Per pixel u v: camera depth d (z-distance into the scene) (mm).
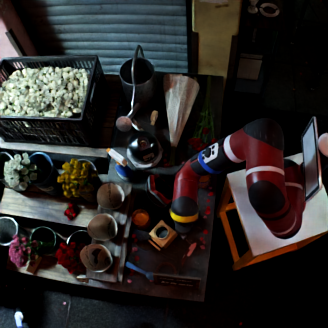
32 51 2097
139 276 1536
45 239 2059
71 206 1920
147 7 1744
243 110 2636
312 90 2649
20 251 1610
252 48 2189
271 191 868
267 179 869
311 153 1131
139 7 1751
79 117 1673
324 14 2948
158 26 1875
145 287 1515
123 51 2124
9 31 1788
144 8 1752
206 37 1665
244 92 2611
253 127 940
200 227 1591
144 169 1720
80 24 1935
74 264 1581
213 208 1617
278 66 2760
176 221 1262
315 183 1072
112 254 1450
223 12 1487
